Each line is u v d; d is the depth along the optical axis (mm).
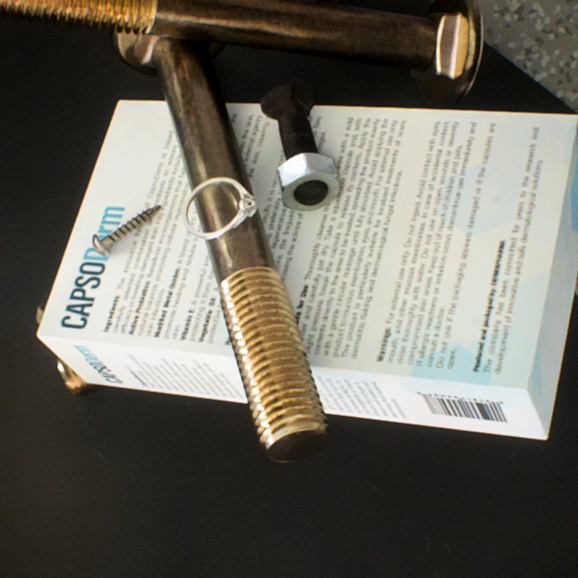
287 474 450
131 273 403
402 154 392
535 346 352
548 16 468
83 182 466
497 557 443
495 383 350
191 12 402
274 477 450
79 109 469
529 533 444
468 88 433
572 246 386
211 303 389
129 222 407
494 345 355
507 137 383
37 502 453
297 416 344
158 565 448
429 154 389
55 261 463
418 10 468
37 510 453
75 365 420
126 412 455
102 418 455
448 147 388
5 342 460
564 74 465
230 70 468
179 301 393
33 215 465
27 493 454
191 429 454
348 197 391
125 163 423
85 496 452
